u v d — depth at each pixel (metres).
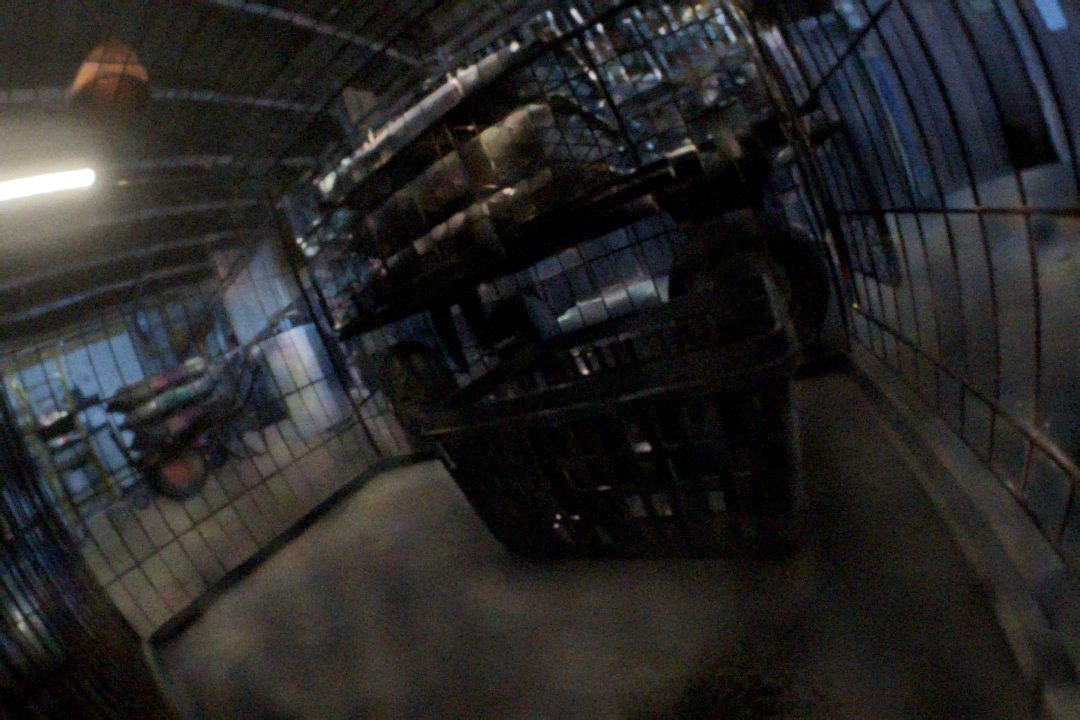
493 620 0.290
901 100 1.458
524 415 0.277
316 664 0.279
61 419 0.319
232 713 0.219
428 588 0.361
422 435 0.339
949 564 0.151
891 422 0.292
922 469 0.226
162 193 5.087
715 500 0.328
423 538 0.469
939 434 0.221
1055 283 0.320
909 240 0.939
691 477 0.240
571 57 0.672
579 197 0.574
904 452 0.256
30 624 0.077
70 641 0.115
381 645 0.291
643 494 0.263
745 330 0.576
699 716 0.154
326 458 1.264
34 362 3.716
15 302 3.443
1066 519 0.079
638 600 0.259
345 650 0.293
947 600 0.134
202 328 7.054
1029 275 0.385
